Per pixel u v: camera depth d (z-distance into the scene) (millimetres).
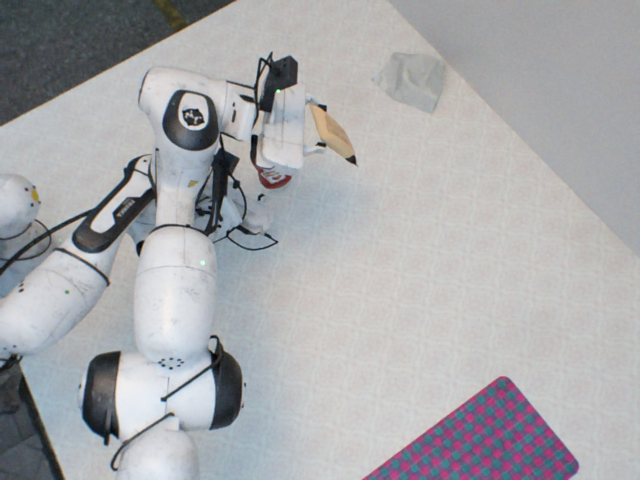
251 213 1190
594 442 1116
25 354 846
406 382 1192
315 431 1170
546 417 1142
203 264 745
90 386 709
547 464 1107
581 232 1289
